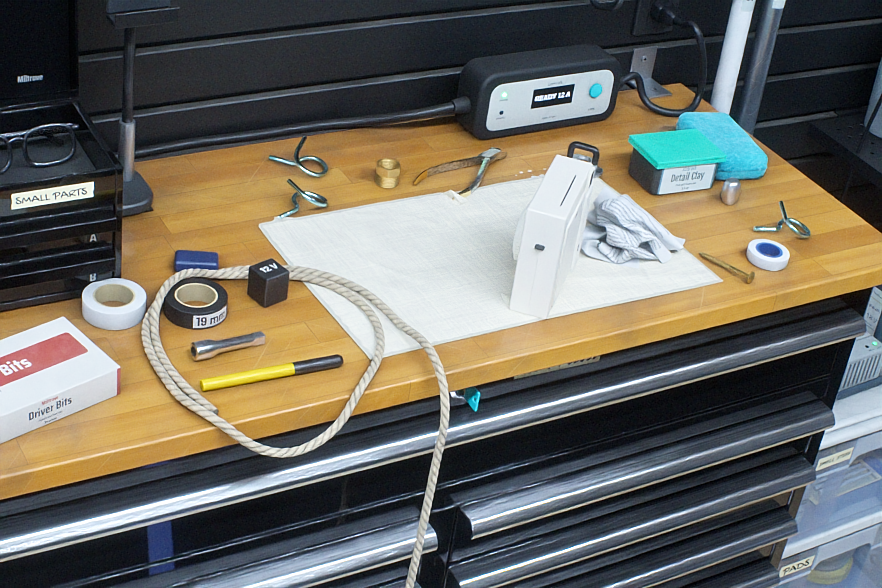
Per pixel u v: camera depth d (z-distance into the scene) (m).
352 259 1.607
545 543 1.748
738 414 1.817
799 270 1.710
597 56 1.904
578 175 1.570
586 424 1.678
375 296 1.539
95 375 1.342
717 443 1.797
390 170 1.730
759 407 1.832
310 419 1.406
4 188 1.377
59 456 1.291
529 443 1.646
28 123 1.511
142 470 1.388
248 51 1.745
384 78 1.874
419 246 1.645
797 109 2.279
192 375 1.410
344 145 1.816
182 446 1.344
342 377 1.437
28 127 1.514
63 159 1.481
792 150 2.324
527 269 1.534
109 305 1.485
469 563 1.705
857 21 2.259
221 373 1.418
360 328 1.504
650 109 1.995
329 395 1.412
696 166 1.810
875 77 2.333
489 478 1.644
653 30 2.035
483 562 1.709
